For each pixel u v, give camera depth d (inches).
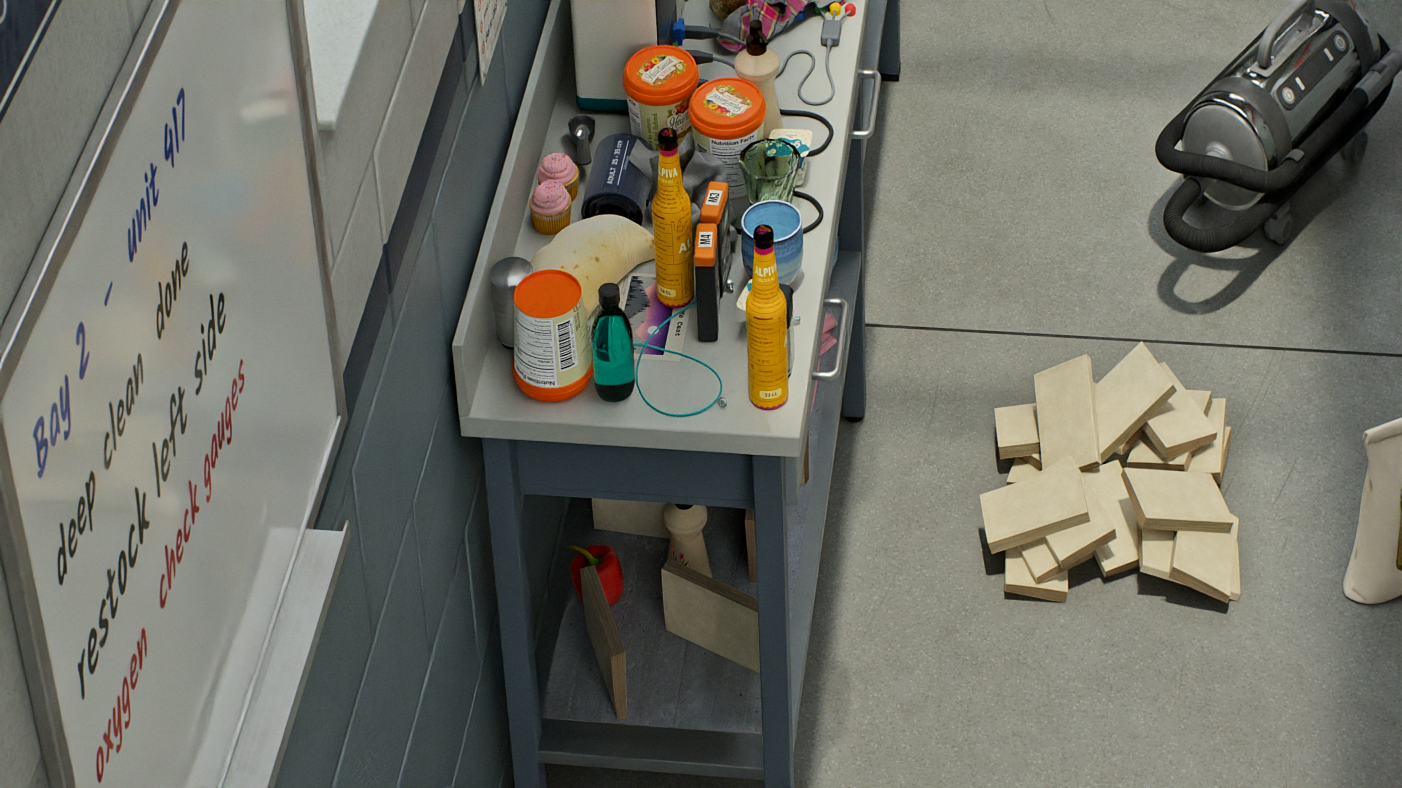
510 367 156.90
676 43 174.41
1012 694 187.75
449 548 155.78
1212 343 211.76
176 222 106.33
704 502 158.46
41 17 92.92
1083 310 215.17
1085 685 188.01
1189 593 193.54
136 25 102.56
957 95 235.45
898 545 198.19
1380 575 190.70
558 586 177.47
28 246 93.07
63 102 95.66
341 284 131.55
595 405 154.31
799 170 166.45
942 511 200.39
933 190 226.53
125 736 103.05
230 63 112.02
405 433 144.70
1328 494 199.74
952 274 218.95
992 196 225.61
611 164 165.67
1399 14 240.70
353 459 135.26
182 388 107.83
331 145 128.81
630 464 157.84
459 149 154.21
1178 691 187.23
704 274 155.28
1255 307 214.46
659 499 158.81
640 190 164.92
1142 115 232.28
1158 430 197.73
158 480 105.46
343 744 135.58
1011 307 215.82
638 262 162.37
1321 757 182.59
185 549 108.98
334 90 128.01
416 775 150.10
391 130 139.31
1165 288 216.54
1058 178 226.86
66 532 96.29
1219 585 191.13
